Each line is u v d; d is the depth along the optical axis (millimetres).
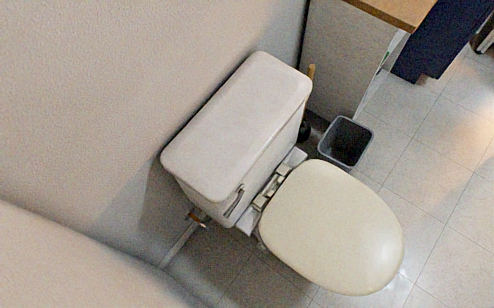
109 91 659
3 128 523
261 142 925
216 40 872
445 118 1827
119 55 631
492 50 1994
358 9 1115
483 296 1490
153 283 962
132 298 620
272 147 1040
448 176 1701
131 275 823
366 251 1131
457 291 1498
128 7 589
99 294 496
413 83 1906
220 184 877
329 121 1710
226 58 966
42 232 583
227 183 879
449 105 1857
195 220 1429
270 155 1078
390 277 1107
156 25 667
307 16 1317
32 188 637
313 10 1232
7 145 545
